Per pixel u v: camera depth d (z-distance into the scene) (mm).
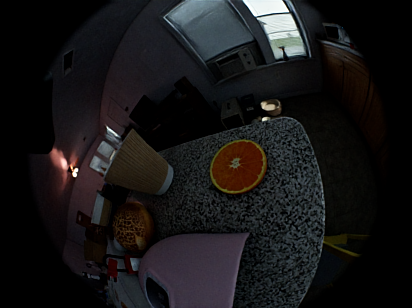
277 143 112
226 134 173
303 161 82
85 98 921
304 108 957
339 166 443
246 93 1409
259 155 113
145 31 587
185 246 68
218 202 116
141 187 141
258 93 1350
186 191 153
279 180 90
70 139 992
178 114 1455
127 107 1966
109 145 4056
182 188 161
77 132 1249
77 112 882
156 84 1465
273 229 67
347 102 342
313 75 709
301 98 1048
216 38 780
